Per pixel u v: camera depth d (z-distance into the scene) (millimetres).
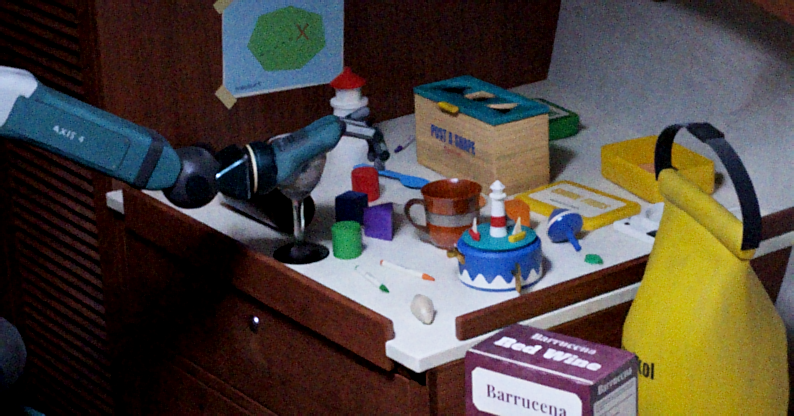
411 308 2507
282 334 2677
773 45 2805
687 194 2458
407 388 2460
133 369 3073
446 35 3268
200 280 2829
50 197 3196
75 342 3225
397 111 3251
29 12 3088
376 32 3188
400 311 2533
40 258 3266
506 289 2573
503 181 2882
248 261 2679
